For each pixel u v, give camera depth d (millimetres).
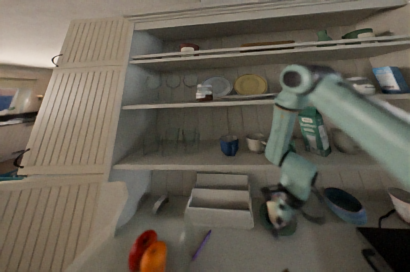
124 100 531
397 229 395
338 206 499
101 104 810
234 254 377
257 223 461
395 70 498
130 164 453
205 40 835
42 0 977
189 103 493
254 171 598
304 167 326
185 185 609
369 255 345
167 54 569
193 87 749
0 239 593
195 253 378
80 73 886
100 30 987
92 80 866
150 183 622
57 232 611
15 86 2706
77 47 953
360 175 555
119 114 503
